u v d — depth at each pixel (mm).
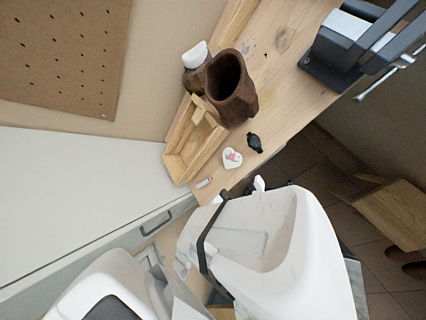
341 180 816
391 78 330
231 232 92
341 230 839
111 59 289
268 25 300
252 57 331
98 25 240
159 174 499
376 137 509
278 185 1063
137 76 363
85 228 251
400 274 698
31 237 200
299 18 263
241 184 1287
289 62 281
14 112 261
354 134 604
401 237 514
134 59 328
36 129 304
